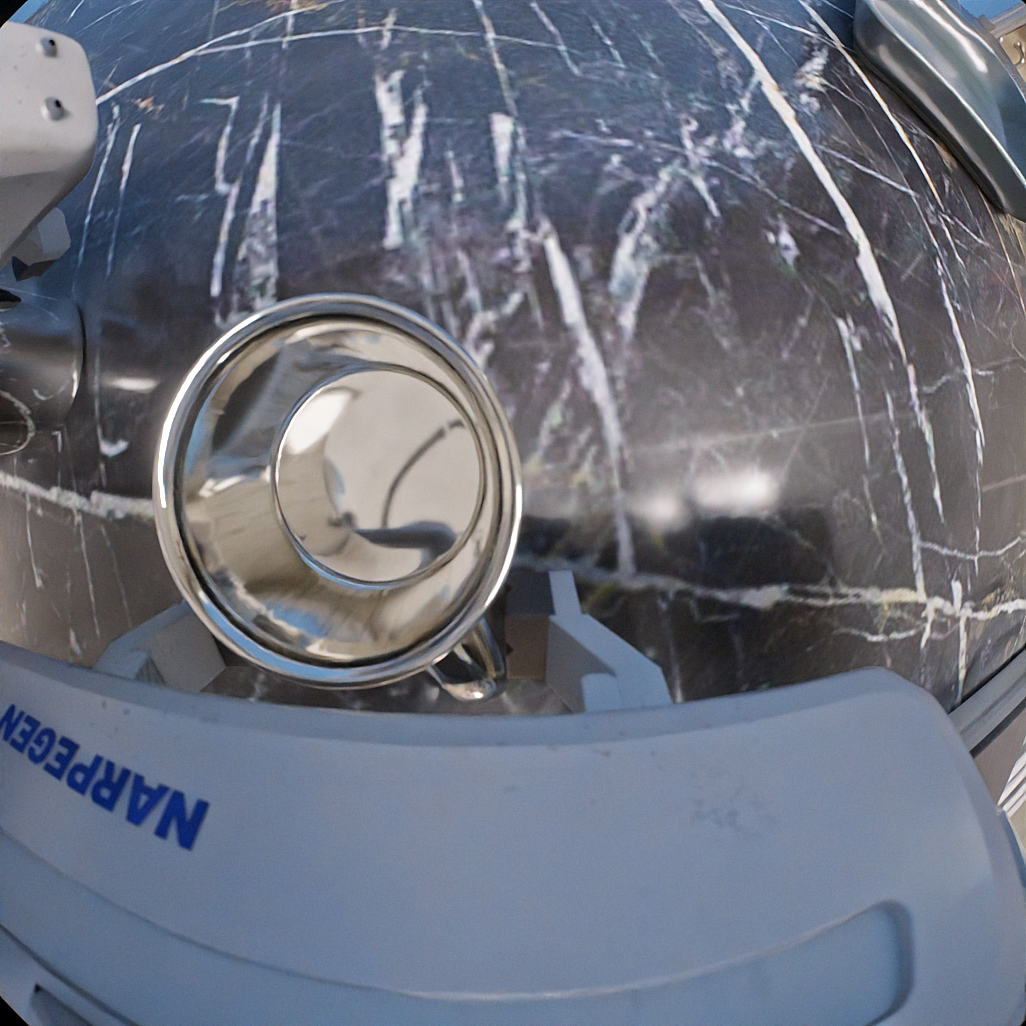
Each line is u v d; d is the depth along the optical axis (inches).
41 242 2.56
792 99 4.83
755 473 5.54
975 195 5.39
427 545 5.21
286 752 2.00
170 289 4.45
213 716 2.12
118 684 2.17
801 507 5.68
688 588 5.64
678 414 5.34
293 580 4.39
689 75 4.67
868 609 6.07
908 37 4.29
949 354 5.70
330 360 4.17
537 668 3.88
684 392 5.31
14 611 4.62
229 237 4.46
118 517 4.76
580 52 4.49
